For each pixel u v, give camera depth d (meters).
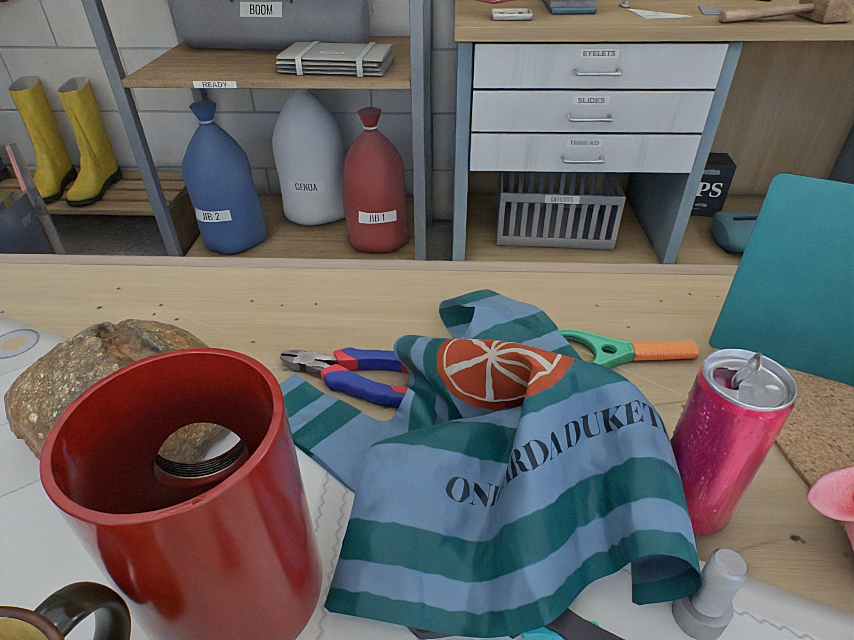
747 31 1.414
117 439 0.315
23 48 2.069
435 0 1.914
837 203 0.437
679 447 0.374
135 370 0.307
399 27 1.970
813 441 0.462
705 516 0.382
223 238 1.946
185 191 2.210
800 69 1.981
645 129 1.585
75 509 0.238
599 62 1.483
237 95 2.138
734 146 2.156
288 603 0.325
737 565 0.316
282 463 0.280
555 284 0.646
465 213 1.789
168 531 0.240
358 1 1.732
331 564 0.387
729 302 0.521
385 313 0.606
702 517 0.385
